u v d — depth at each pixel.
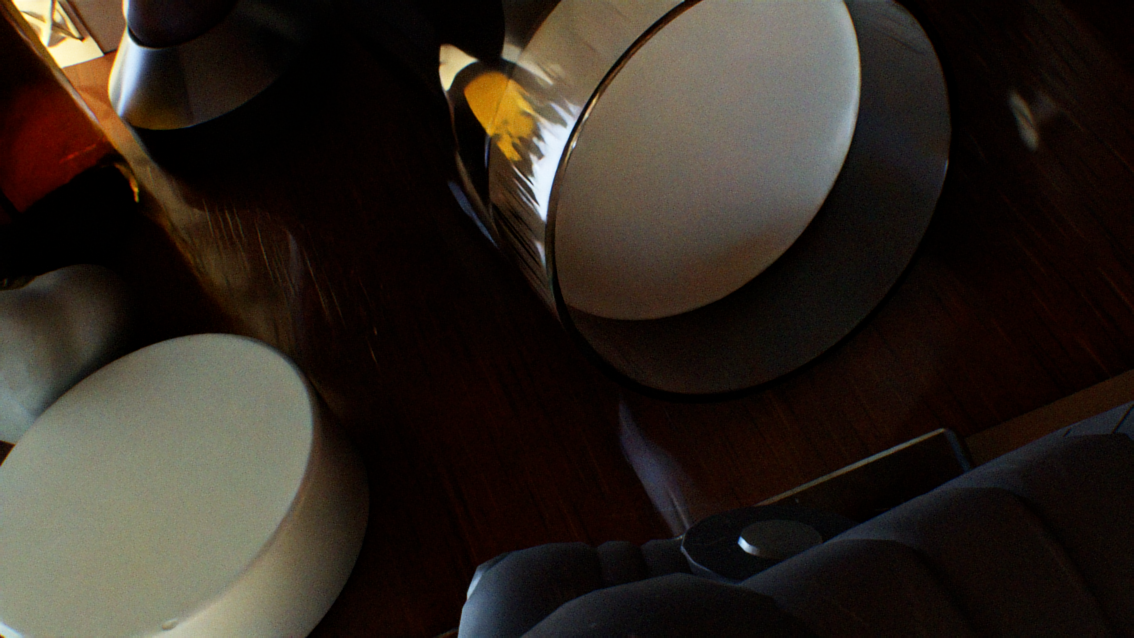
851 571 0.090
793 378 0.371
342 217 0.449
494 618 0.138
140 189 0.484
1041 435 0.337
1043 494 0.095
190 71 0.466
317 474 0.367
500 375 0.399
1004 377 0.353
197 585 0.357
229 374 0.391
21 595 0.371
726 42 0.363
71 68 0.531
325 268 0.440
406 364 0.410
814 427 0.361
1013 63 0.404
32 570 0.374
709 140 0.371
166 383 0.396
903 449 0.330
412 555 0.376
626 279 0.378
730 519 0.145
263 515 0.362
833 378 0.367
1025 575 0.092
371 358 0.415
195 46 0.466
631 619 0.086
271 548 0.358
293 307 0.435
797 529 0.142
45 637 0.362
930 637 0.089
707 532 0.143
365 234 0.442
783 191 0.386
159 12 0.464
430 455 0.391
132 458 0.385
